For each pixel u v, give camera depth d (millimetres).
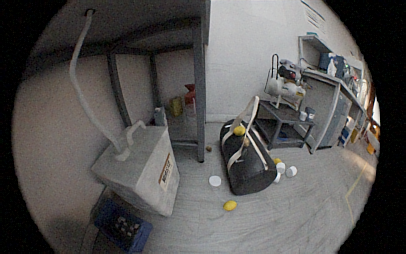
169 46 709
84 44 153
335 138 474
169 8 169
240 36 648
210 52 790
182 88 1027
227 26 606
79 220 165
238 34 639
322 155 553
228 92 1001
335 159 431
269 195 451
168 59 857
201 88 436
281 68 581
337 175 293
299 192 392
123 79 586
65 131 216
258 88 923
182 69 912
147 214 414
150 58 787
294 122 568
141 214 409
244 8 435
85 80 288
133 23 204
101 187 402
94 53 236
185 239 318
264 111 1057
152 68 847
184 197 513
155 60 863
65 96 193
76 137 281
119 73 531
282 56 654
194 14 227
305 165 543
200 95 455
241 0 372
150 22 239
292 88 594
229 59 807
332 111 336
